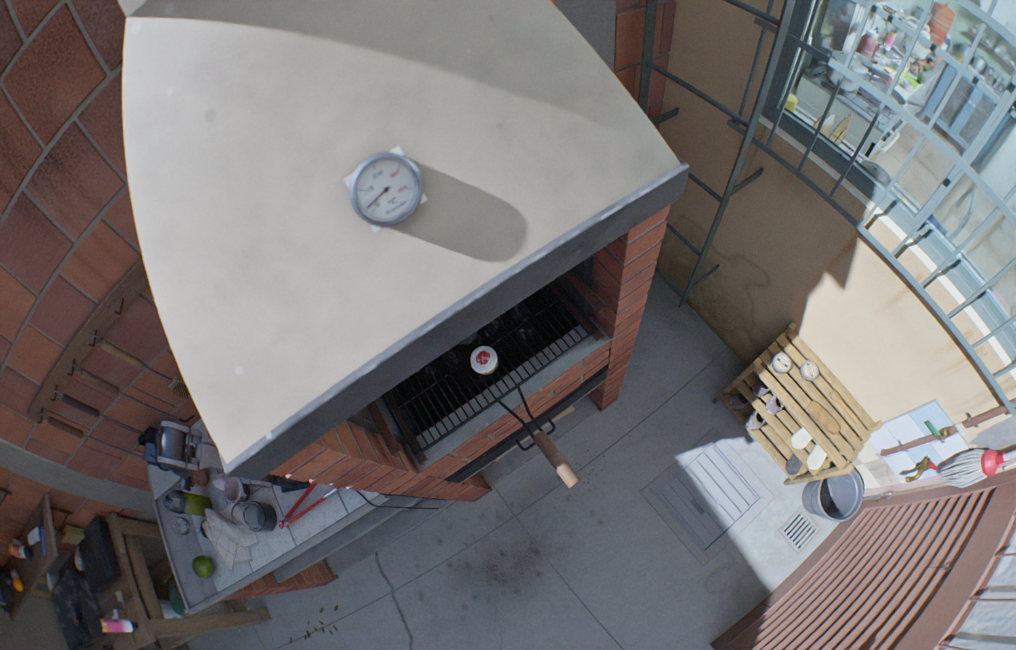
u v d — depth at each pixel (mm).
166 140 250
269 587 990
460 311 495
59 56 178
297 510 821
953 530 715
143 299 603
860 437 1204
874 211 874
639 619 1360
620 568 1478
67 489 551
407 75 362
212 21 228
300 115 323
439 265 466
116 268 507
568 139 486
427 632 1346
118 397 658
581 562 1501
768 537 1478
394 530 1540
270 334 385
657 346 1956
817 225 1076
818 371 1309
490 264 500
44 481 446
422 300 471
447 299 488
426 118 392
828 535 1437
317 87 320
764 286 1458
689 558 1475
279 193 341
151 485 813
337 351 437
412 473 860
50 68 173
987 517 602
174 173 268
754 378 1542
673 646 1282
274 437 417
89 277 454
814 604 1025
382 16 321
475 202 459
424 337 484
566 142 486
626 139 527
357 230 401
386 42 336
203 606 644
